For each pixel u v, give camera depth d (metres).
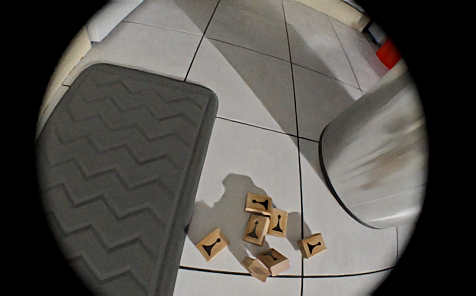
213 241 0.293
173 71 0.469
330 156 0.411
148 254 0.273
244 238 0.314
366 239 0.386
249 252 0.321
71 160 0.302
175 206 0.316
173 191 0.327
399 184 0.268
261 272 0.265
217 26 0.619
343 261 0.351
